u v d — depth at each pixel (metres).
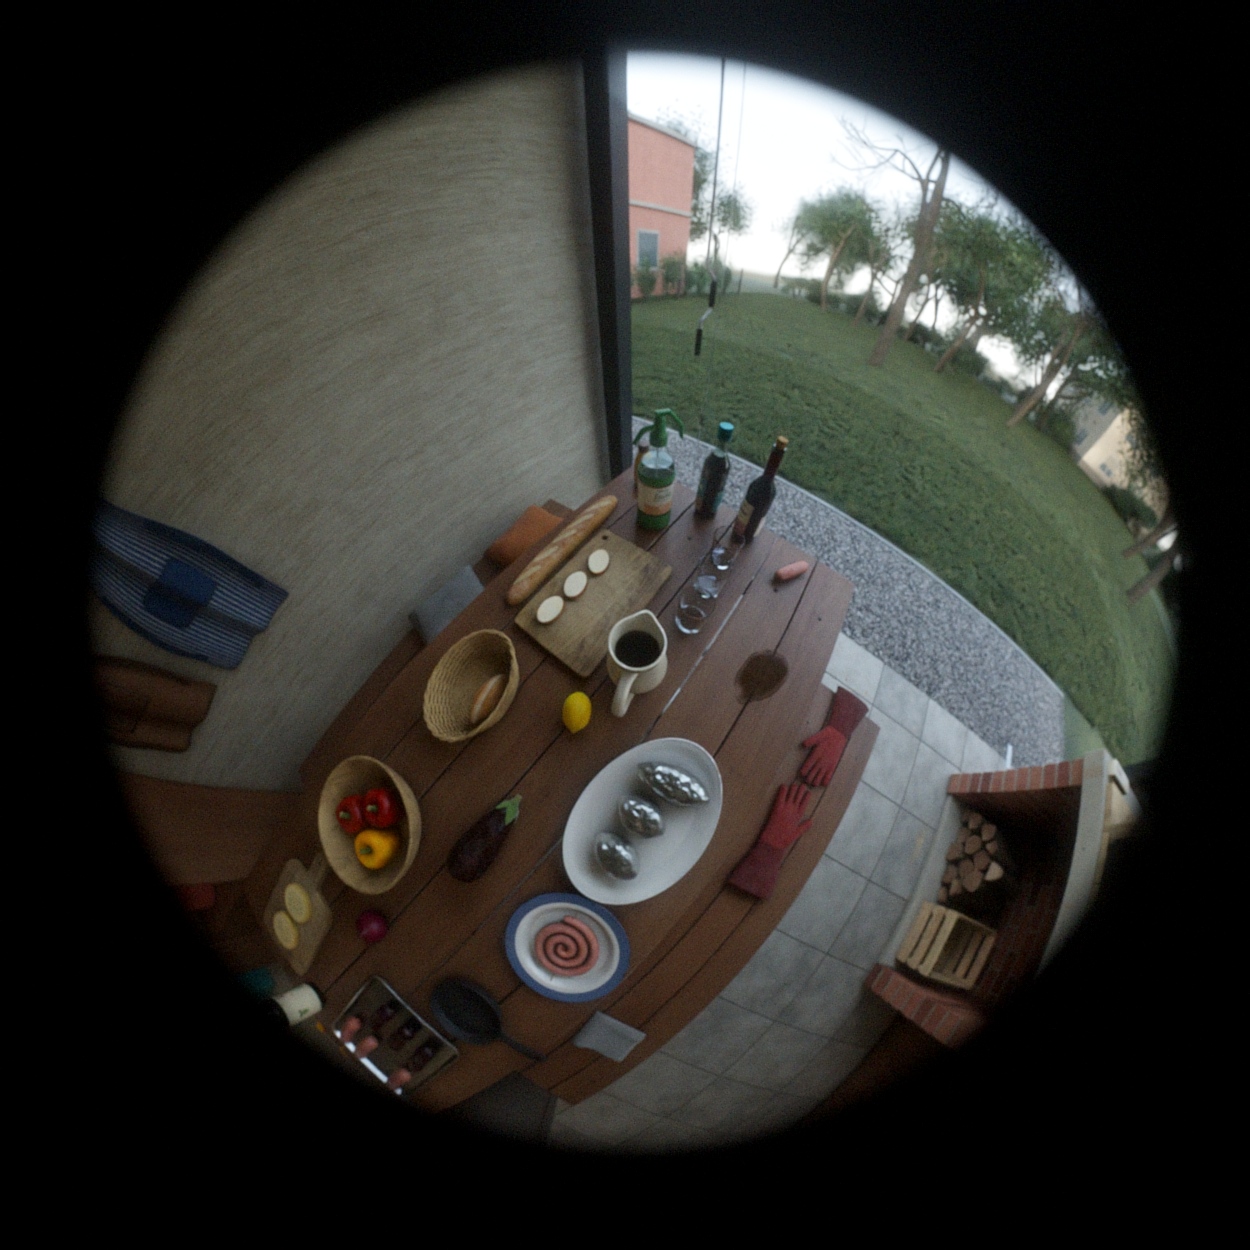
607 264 0.666
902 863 0.835
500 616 0.691
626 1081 0.390
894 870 0.827
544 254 0.587
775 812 0.682
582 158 0.371
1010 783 0.630
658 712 0.580
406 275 0.387
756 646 0.646
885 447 2.502
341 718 0.809
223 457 0.285
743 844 0.661
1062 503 2.705
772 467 0.584
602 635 0.643
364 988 0.213
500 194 0.361
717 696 0.593
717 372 3.274
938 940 0.474
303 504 0.518
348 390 0.469
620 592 0.696
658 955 0.508
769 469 0.592
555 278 0.676
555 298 0.733
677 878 0.400
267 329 0.228
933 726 1.149
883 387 3.825
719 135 0.260
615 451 1.414
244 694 0.507
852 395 3.284
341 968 0.231
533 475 1.208
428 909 0.360
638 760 0.519
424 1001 0.241
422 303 0.468
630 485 0.920
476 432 0.866
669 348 3.874
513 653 0.563
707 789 0.488
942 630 1.431
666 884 0.396
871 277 6.558
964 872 0.642
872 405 3.158
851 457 2.319
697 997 0.431
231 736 0.474
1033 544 1.923
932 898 0.683
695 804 0.443
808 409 2.779
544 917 0.376
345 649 0.830
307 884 0.313
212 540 0.328
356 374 0.461
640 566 0.733
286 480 0.449
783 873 0.608
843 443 2.418
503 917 0.372
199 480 0.252
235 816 0.417
